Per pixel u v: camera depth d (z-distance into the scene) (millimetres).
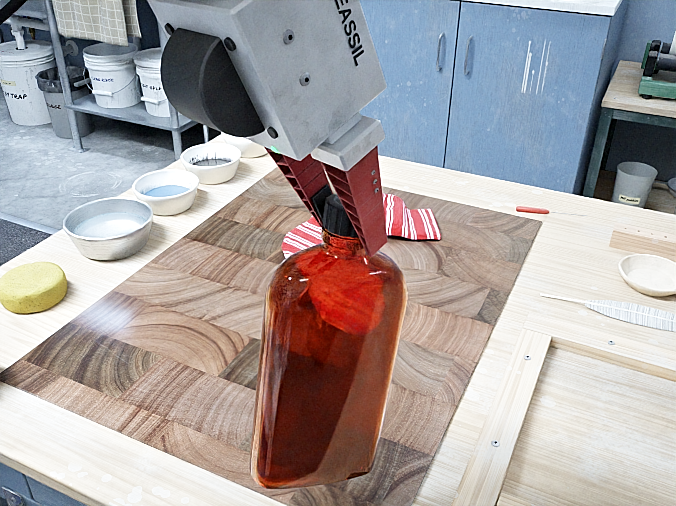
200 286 784
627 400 619
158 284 787
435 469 566
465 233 893
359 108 329
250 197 975
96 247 811
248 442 585
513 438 561
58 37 2956
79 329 715
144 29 3428
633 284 777
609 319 742
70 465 566
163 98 2944
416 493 542
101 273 811
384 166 1077
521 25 2045
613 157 2697
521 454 565
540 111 2146
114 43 2668
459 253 850
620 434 584
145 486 549
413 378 655
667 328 726
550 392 628
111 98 3055
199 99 294
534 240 885
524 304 765
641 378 645
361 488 545
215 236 881
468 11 2095
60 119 3299
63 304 758
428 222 899
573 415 603
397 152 2448
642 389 632
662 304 767
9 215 2687
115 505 533
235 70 298
